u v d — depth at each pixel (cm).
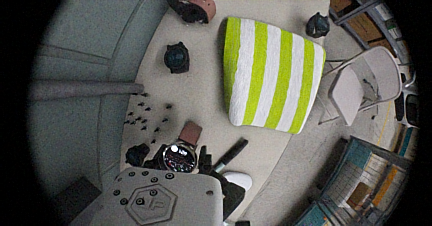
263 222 138.1
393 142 122.2
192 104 21.3
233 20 18.0
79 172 11.1
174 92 21.1
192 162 15.8
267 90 19.8
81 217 7.3
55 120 6.7
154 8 15.4
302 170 124.7
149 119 21.8
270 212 134.7
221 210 8.1
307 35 19.1
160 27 19.2
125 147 22.8
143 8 13.3
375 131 118.0
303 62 19.0
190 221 6.5
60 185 7.2
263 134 22.0
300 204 133.8
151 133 22.2
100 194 11.8
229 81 18.5
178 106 21.4
